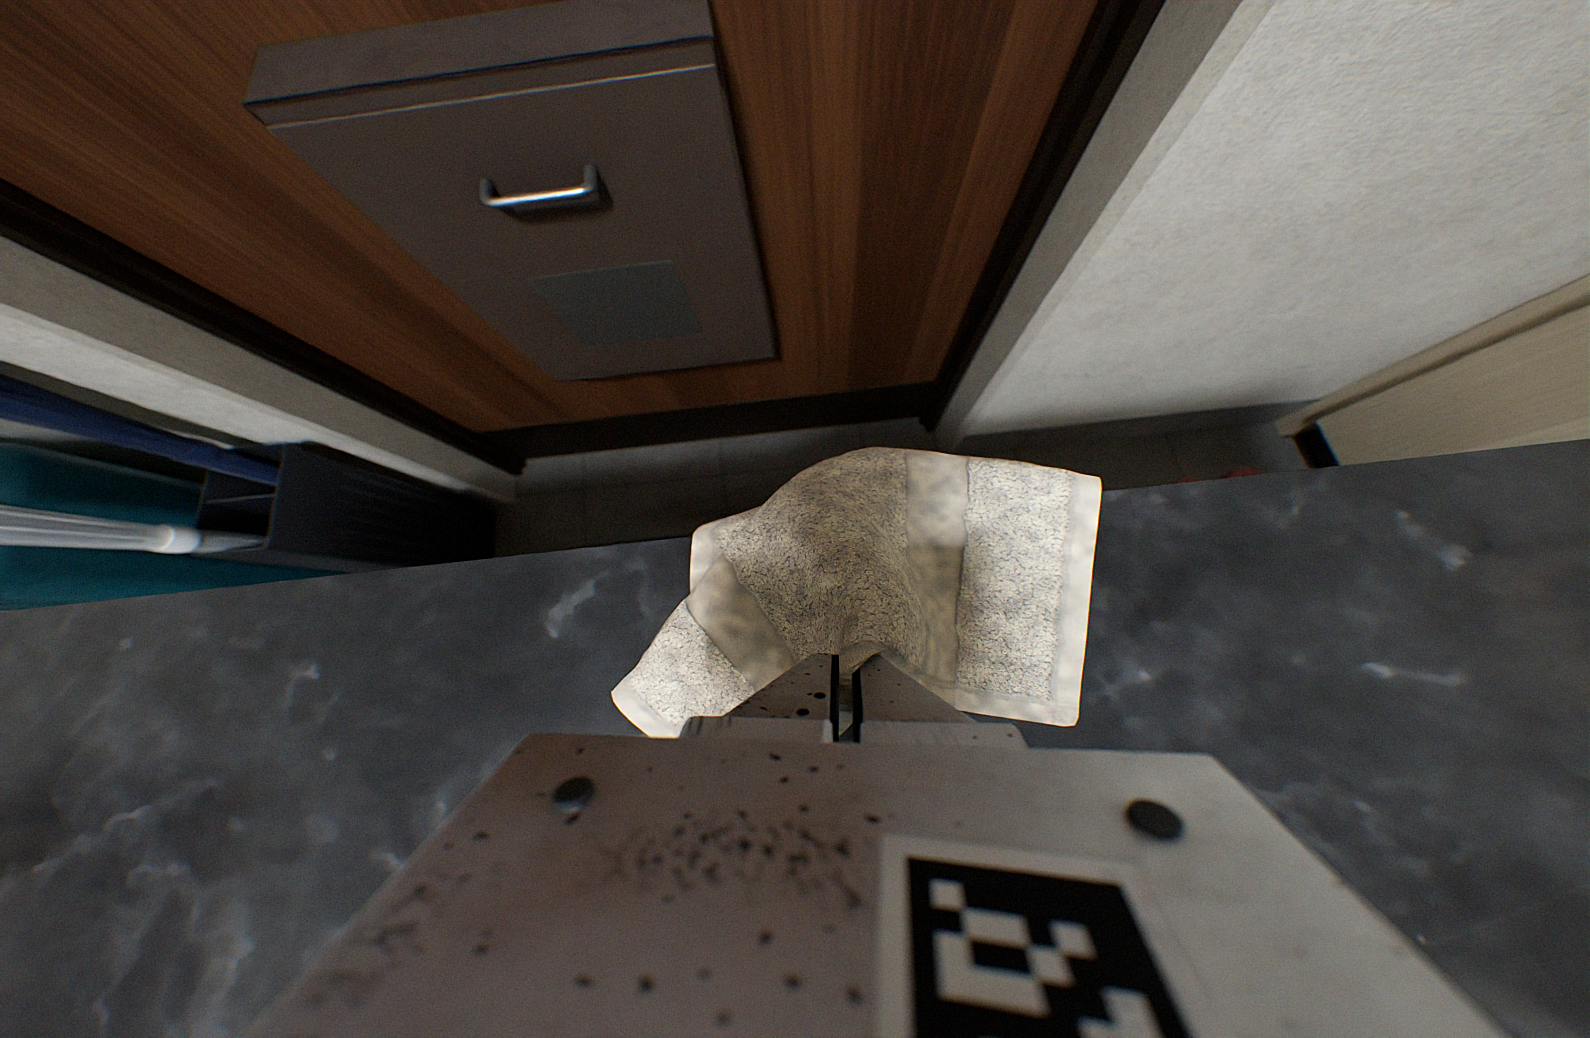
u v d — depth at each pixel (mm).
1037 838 64
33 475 538
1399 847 179
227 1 305
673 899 58
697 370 780
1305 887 57
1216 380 780
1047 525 216
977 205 511
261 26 319
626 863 63
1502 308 639
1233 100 333
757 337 600
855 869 61
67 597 559
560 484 1065
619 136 347
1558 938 168
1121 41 342
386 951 53
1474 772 184
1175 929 53
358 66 314
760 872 61
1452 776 184
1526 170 416
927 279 617
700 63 311
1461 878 175
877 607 150
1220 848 62
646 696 201
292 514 640
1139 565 215
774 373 810
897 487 223
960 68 381
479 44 312
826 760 79
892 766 77
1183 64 314
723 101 331
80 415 515
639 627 223
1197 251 479
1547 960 167
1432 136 375
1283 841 62
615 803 72
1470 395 680
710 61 310
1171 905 55
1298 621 204
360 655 228
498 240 425
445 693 220
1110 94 376
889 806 70
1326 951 50
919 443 1034
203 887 204
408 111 319
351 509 723
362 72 312
